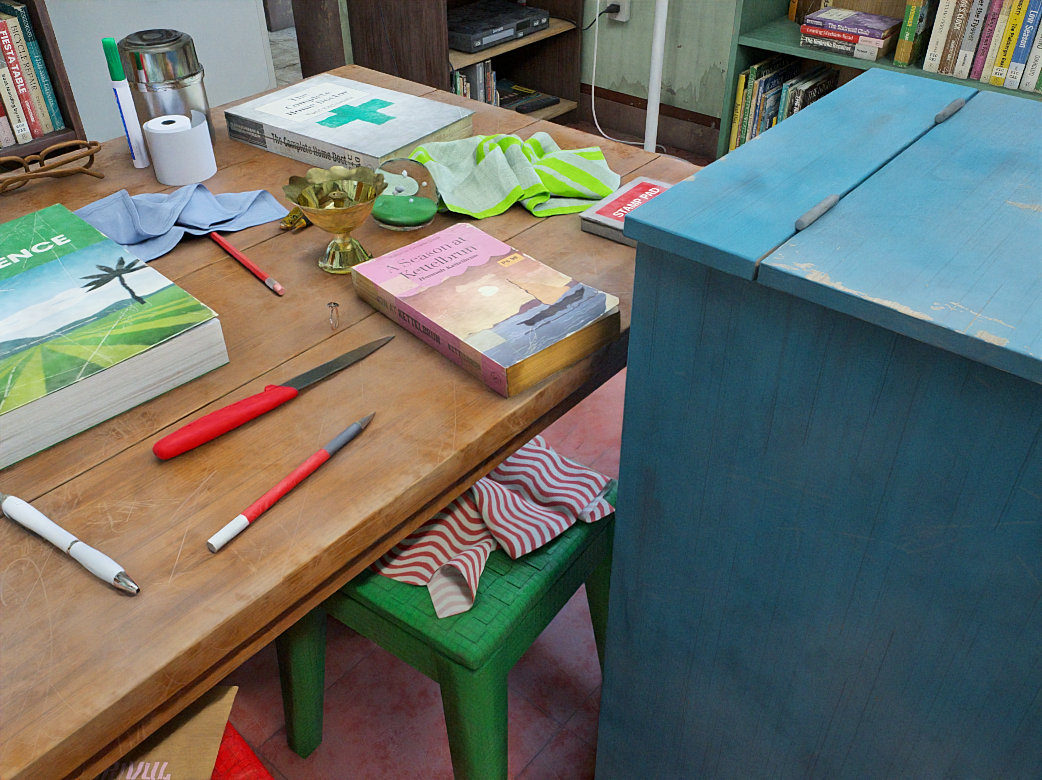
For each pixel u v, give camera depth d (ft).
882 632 2.016
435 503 2.240
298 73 11.729
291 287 2.549
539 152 3.256
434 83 8.480
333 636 4.545
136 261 2.382
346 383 2.180
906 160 2.130
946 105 2.427
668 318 1.995
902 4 7.537
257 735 4.106
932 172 2.074
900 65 6.922
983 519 1.714
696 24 8.854
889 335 1.663
